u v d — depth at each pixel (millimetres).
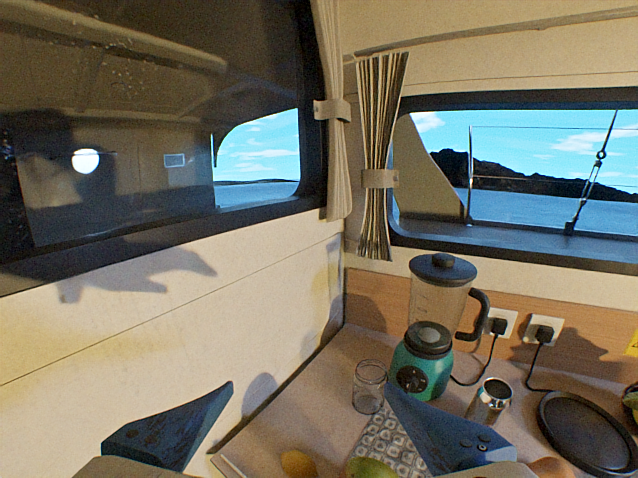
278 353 482
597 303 323
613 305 302
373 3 462
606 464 174
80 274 177
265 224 413
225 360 356
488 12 328
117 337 210
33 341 137
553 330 359
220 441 344
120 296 215
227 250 348
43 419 135
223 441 351
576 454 203
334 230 638
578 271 344
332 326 703
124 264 219
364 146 560
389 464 283
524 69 328
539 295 405
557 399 300
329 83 466
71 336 167
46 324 148
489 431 56
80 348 174
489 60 363
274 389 481
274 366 473
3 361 115
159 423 65
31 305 138
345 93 588
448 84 433
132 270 227
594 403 259
